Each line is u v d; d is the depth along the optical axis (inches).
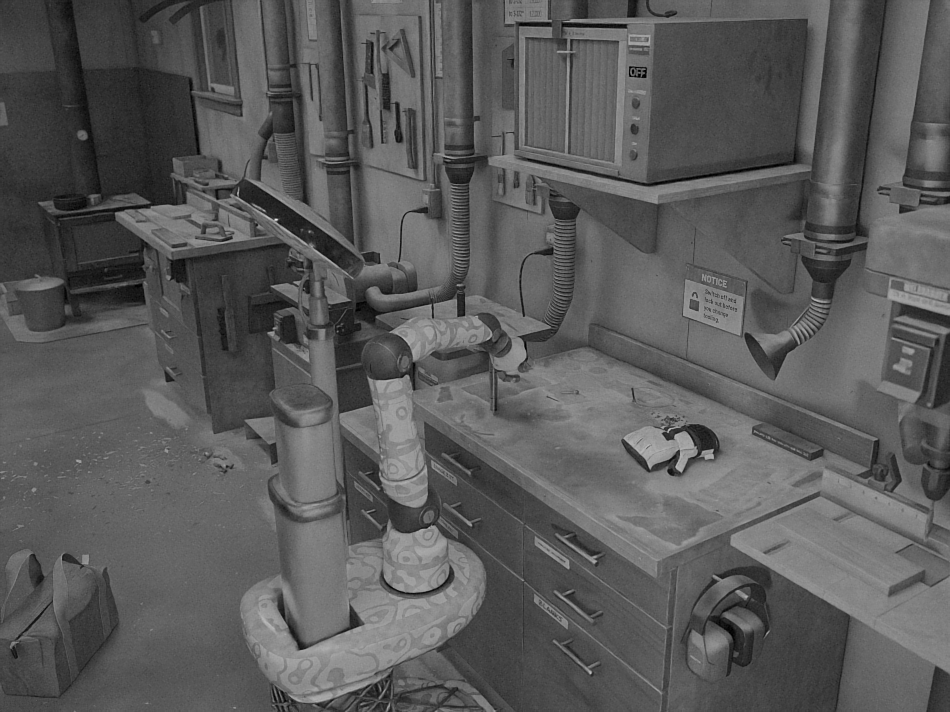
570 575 82.49
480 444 87.64
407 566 75.01
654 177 73.18
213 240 158.08
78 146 232.69
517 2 111.42
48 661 103.93
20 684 104.56
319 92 160.76
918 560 60.06
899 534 62.87
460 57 116.99
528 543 87.37
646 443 82.24
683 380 99.55
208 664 110.13
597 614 79.14
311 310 72.56
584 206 93.04
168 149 243.98
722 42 73.05
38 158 245.97
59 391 188.75
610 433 89.47
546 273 117.95
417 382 112.25
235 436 168.09
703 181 75.18
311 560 69.04
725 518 74.60
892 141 75.09
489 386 94.14
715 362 96.50
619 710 80.39
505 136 118.43
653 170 72.91
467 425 91.56
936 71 65.56
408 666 109.24
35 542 135.68
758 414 91.65
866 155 77.27
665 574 71.40
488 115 121.51
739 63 74.73
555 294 109.60
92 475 154.82
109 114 252.46
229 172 211.06
